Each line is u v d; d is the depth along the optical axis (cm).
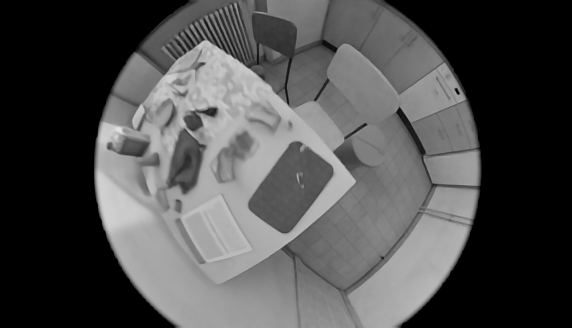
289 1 41.0
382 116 33.5
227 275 27.2
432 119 64.7
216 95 29.6
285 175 28.2
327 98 107.1
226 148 26.7
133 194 22.1
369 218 101.6
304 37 89.7
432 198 92.1
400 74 67.0
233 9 34.9
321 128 59.4
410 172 103.8
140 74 26.0
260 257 27.6
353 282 97.5
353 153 67.1
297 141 28.6
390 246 99.6
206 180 28.6
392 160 104.4
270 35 36.3
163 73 41.5
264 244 27.8
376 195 102.7
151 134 29.3
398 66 62.5
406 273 60.1
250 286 39.3
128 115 29.0
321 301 60.7
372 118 38.0
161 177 28.5
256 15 27.8
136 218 19.2
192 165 28.1
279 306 37.8
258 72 61.1
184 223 27.5
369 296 69.2
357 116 106.4
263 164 28.8
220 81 29.9
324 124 59.5
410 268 60.7
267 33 35.9
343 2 41.2
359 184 103.2
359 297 76.0
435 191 92.8
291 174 28.2
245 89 29.6
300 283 65.5
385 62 70.5
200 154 28.2
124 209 16.1
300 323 31.6
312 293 65.7
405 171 103.8
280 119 29.3
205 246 27.2
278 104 29.5
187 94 29.8
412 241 82.4
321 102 106.9
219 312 19.2
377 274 86.6
